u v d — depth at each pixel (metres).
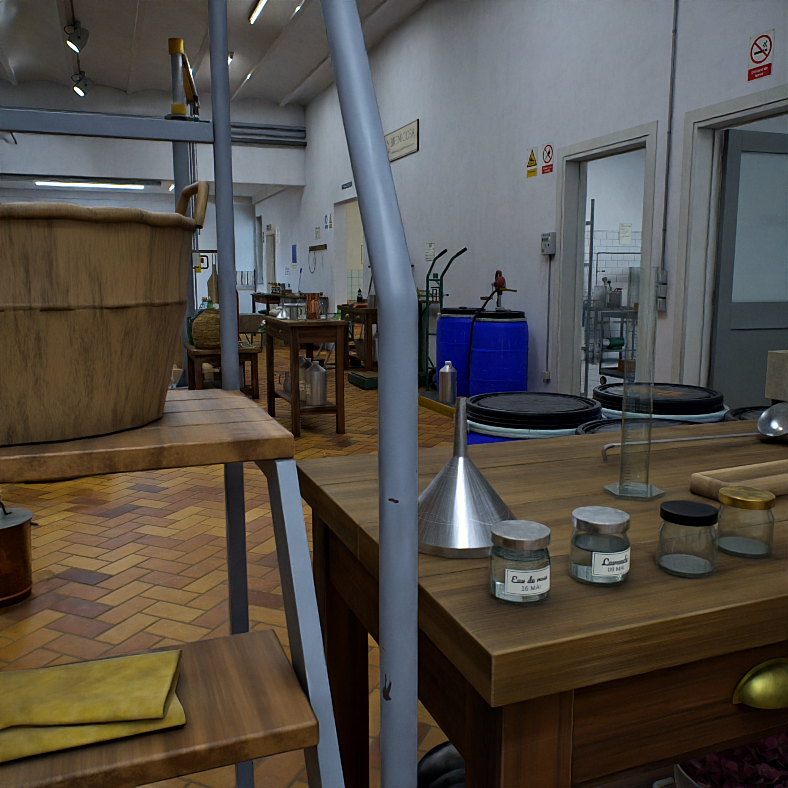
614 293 10.246
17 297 0.794
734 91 4.254
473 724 0.724
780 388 3.448
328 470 1.212
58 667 0.803
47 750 0.694
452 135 7.635
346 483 1.137
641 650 0.681
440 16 7.740
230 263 1.235
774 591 0.745
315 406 5.679
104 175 11.969
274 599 2.808
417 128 8.410
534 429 2.145
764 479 1.051
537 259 6.275
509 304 6.751
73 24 8.693
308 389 5.718
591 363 10.346
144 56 10.128
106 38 9.447
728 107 4.292
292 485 0.892
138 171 12.139
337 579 1.179
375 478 1.164
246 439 0.891
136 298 0.880
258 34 9.284
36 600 2.804
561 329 6.023
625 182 10.658
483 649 0.638
